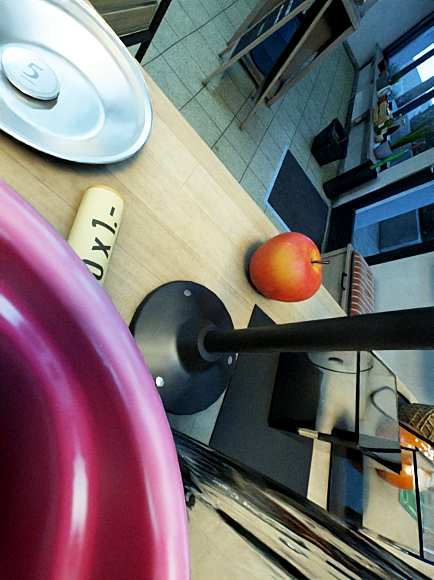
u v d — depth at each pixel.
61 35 0.179
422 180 2.203
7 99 0.154
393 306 1.674
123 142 0.187
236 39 1.956
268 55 2.135
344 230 2.497
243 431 0.212
